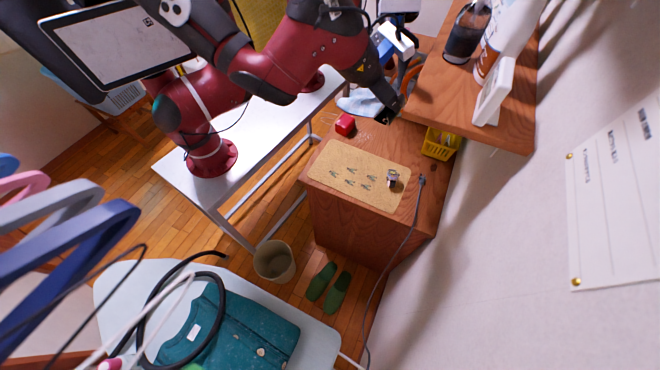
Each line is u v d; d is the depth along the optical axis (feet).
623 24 1.045
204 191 2.972
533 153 1.338
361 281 4.792
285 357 1.913
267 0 5.781
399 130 3.363
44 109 5.696
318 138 6.177
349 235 3.809
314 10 1.053
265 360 1.859
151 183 6.009
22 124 5.464
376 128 3.385
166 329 2.190
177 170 3.138
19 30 3.223
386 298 3.945
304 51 1.149
